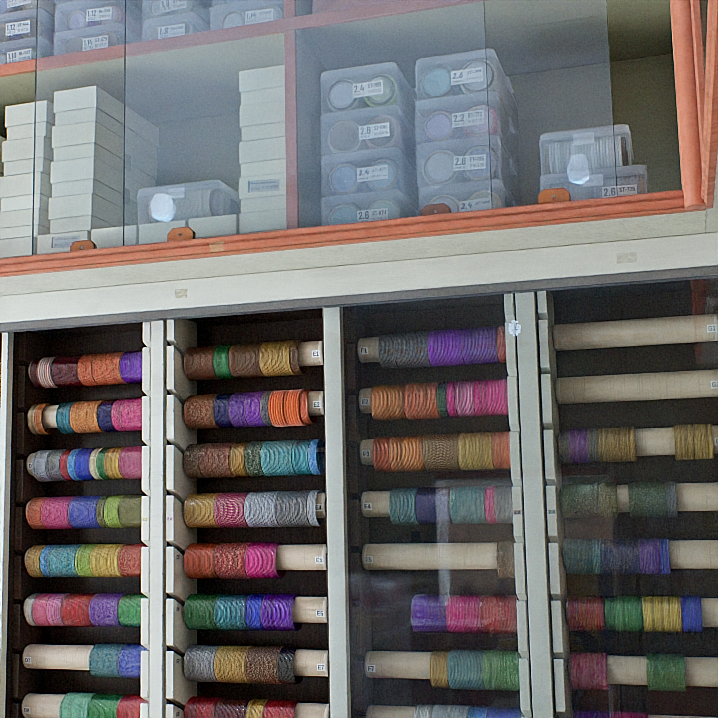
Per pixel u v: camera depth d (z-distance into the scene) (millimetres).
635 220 1716
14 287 2125
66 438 2336
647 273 1830
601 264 1849
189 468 2113
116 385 2316
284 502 2045
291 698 2116
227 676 2038
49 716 2150
